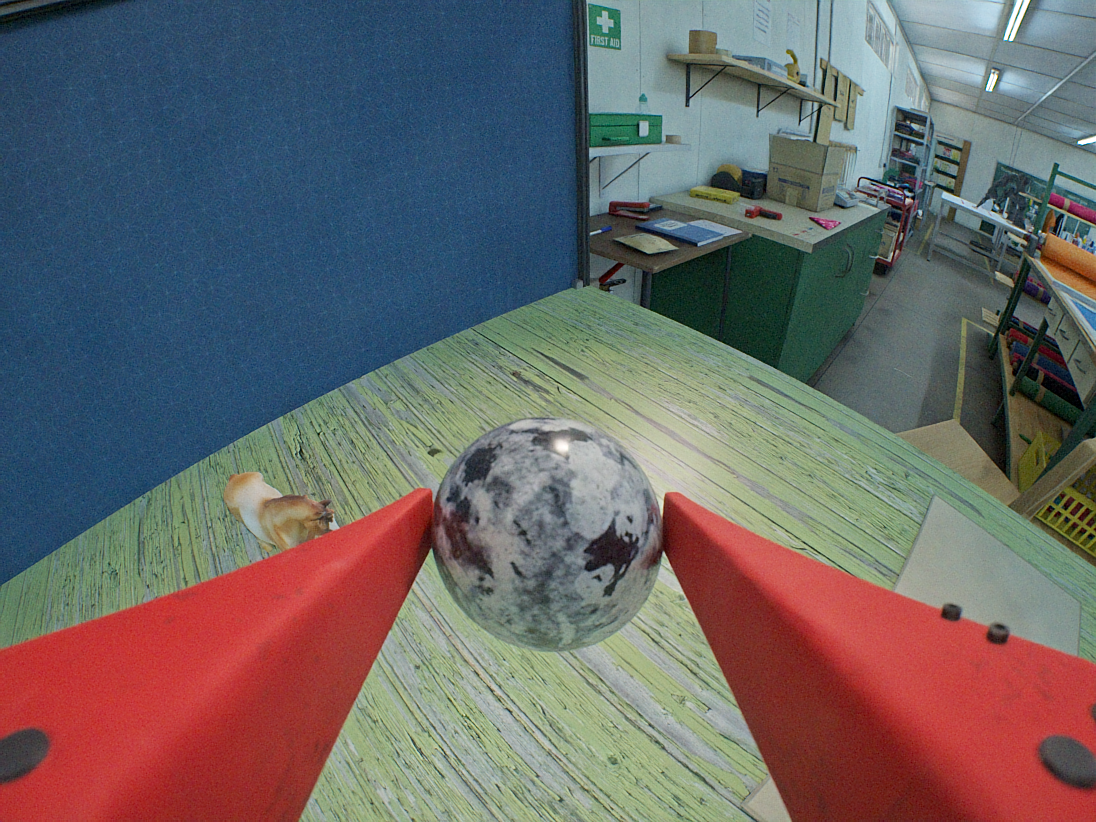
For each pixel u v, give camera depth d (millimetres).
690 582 75
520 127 685
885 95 3210
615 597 74
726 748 283
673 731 302
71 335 343
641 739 299
